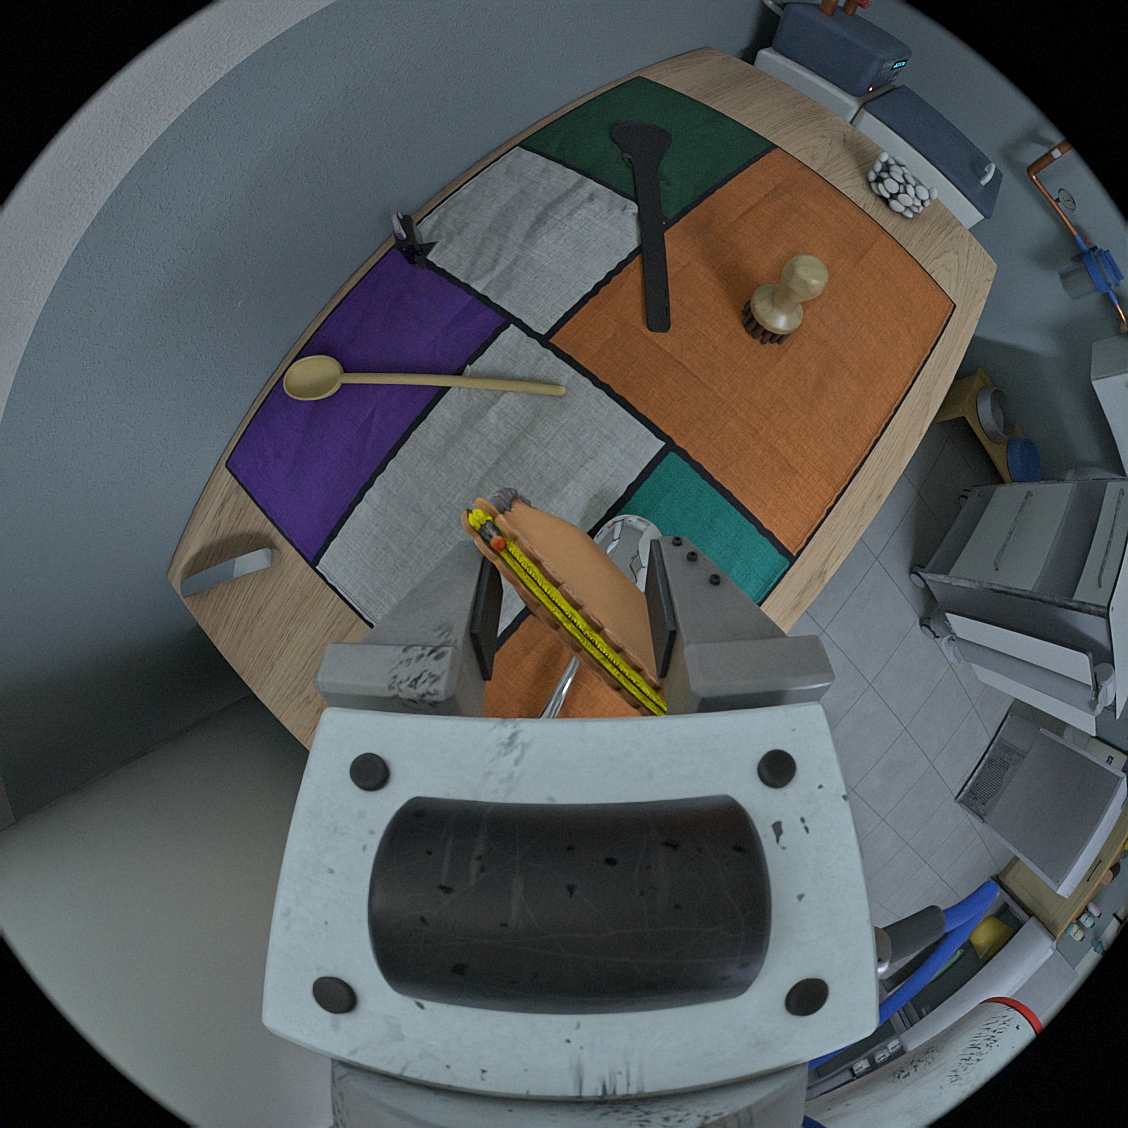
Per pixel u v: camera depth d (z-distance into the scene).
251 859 0.347
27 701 0.237
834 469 0.392
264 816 0.414
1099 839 0.412
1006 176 0.295
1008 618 0.792
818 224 0.361
